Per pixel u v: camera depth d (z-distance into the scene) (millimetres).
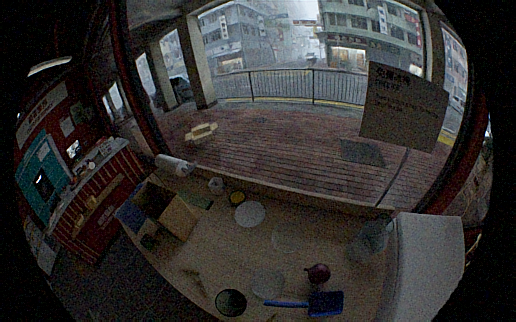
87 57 928
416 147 238
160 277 946
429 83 131
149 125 1060
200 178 831
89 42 630
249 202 657
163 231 567
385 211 409
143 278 901
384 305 176
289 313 276
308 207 585
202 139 2819
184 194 738
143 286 826
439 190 304
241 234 537
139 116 966
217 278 401
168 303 738
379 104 249
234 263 445
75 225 621
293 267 405
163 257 462
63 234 455
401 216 360
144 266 1016
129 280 837
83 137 1724
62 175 1086
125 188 1407
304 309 277
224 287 373
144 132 1058
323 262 393
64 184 1119
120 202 1335
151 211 582
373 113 270
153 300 727
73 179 795
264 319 270
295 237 493
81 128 1635
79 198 787
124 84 772
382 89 225
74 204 714
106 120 1878
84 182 853
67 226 553
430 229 240
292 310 283
